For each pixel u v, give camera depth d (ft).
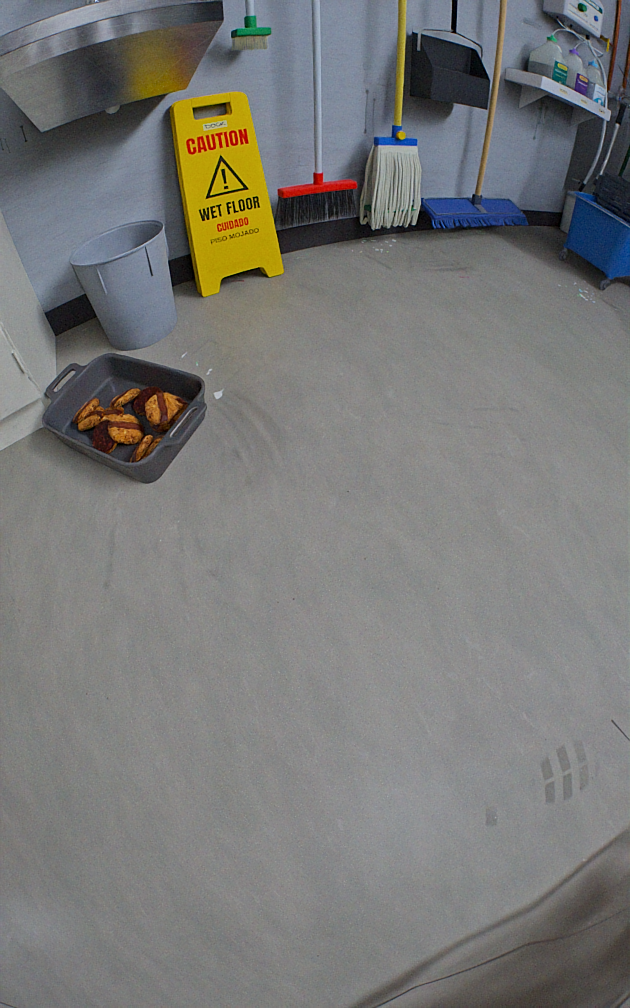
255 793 1.591
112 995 0.682
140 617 2.080
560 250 4.823
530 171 4.319
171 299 3.241
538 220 5.277
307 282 3.822
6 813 1.346
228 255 3.513
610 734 1.581
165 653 1.977
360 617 2.081
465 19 1.969
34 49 0.805
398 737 1.733
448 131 3.453
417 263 4.108
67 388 2.688
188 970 0.923
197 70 2.053
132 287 2.764
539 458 2.611
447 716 1.774
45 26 0.698
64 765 1.587
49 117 1.459
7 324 2.137
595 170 4.541
